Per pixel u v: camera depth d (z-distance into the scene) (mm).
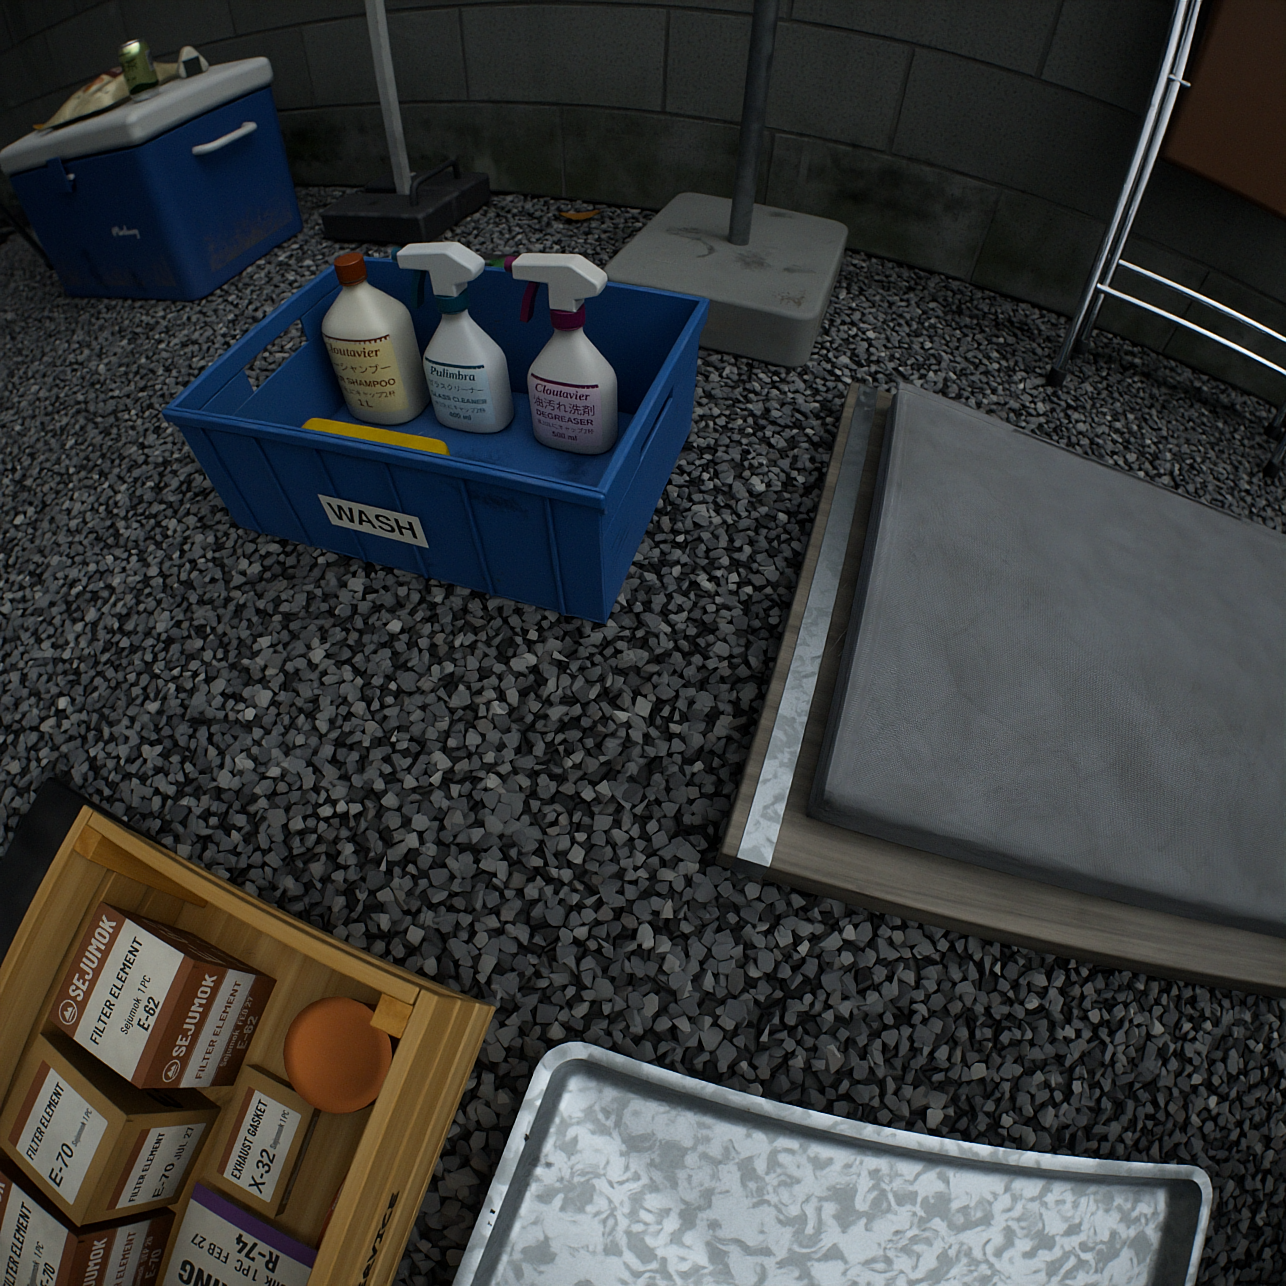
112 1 825
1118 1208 335
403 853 479
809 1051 418
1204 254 834
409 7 865
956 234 993
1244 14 459
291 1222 309
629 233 1069
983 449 655
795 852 454
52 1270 185
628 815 506
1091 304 813
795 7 763
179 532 637
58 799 432
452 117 1049
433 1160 347
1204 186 749
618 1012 428
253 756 512
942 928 460
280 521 608
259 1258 280
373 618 592
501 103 1013
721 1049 412
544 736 537
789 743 500
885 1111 390
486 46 917
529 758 526
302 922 404
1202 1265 301
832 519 633
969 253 1012
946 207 960
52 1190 215
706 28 825
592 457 715
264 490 570
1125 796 455
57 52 927
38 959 281
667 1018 424
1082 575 568
